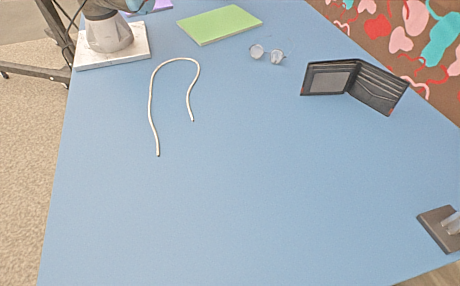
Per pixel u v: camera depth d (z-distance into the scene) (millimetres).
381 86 521
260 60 694
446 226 380
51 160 1500
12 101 1857
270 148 499
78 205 433
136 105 592
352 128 526
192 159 488
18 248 1179
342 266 360
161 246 385
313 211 414
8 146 1580
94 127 550
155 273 362
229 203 427
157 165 481
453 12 481
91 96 617
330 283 347
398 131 517
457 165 461
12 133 1650
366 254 370
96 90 632
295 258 369
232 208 421
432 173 452
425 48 547
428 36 535
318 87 574
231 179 457
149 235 397
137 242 390
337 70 539
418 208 412
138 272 363
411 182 442
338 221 402
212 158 488
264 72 658
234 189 444
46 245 392
